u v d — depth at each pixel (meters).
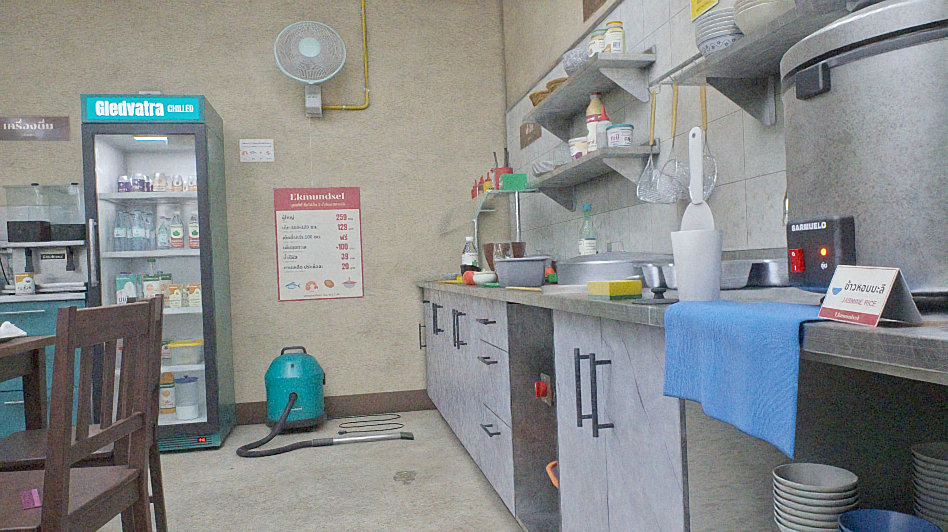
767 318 0.778
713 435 1.084
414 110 4.475
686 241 1.010
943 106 0.747
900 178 0.777
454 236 4.524
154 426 2.307
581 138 2.783
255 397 4.273
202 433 3.620
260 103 4.286
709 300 1.009
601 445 1.436
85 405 1.446
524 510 2.213
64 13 4.068
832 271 0.827
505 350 2.258
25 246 3.550
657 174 2.264
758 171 1.864
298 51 4.033
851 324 0.687
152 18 4.164
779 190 1.779
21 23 4.022
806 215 0.899
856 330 0.648
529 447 2.217
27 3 4.029
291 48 4.032
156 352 2.309
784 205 1.345
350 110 4.394
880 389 1.145
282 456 3.480
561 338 1.671
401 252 4.455
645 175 2.277
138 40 4.147
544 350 2.228
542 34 3.746
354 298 4.395
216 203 3.838
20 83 4.020
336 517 2.577
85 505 1.464
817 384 1.121
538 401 2.223
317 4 4.356
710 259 1.004
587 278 1.904
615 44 2.450
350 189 4.389
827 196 0.857
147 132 3.541
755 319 0.796
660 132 2.417
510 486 2.268
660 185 2.290
